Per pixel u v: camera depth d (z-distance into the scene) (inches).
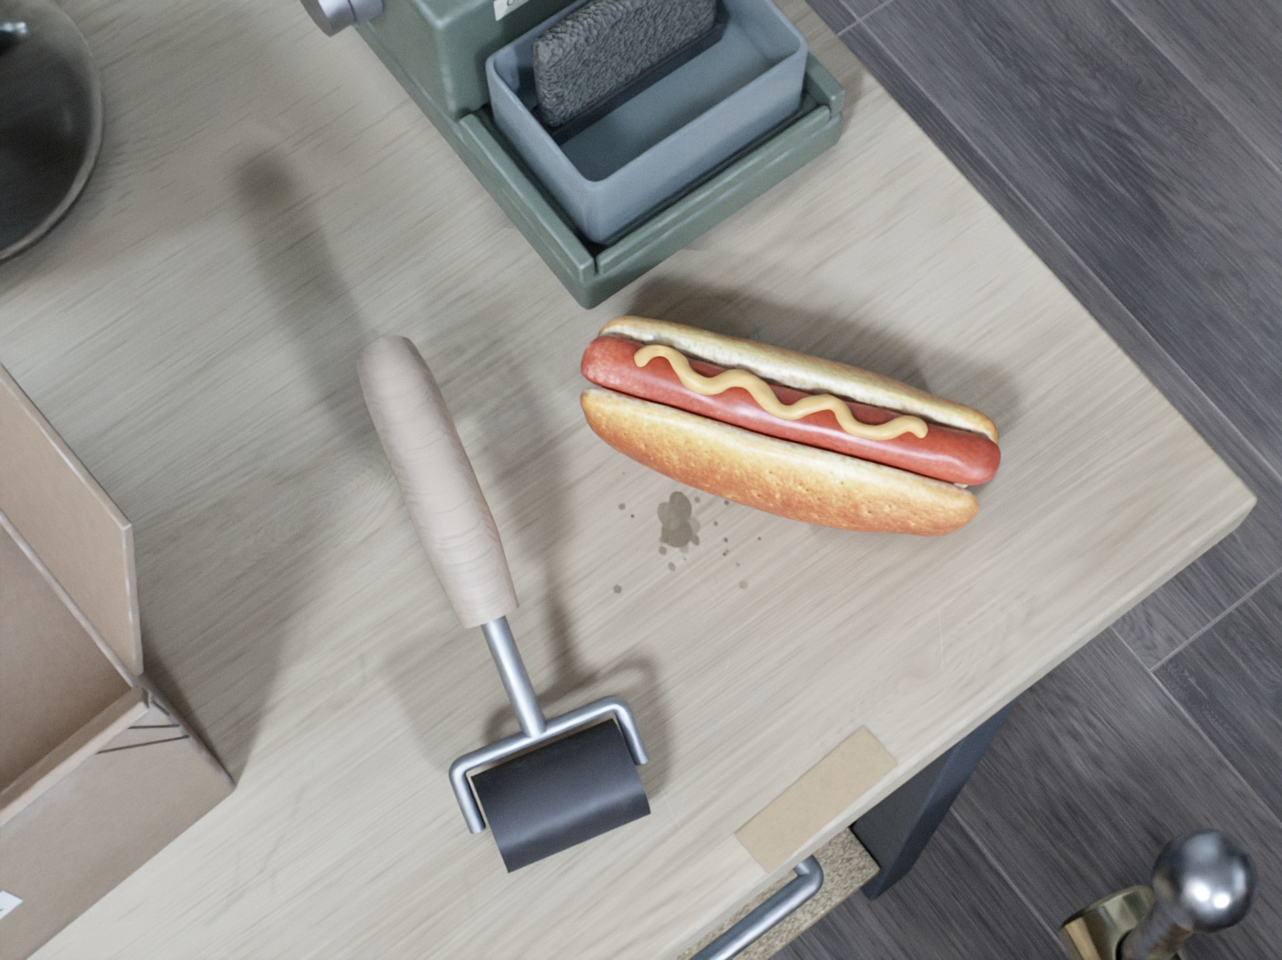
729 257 31.25
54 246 31.41
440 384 30.53
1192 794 62.31
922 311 30.89
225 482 30.00
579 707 27.48
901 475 28.07
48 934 27.36
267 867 27.97
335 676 28.93
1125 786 62.42
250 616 29.26
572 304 30.99
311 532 29.71
